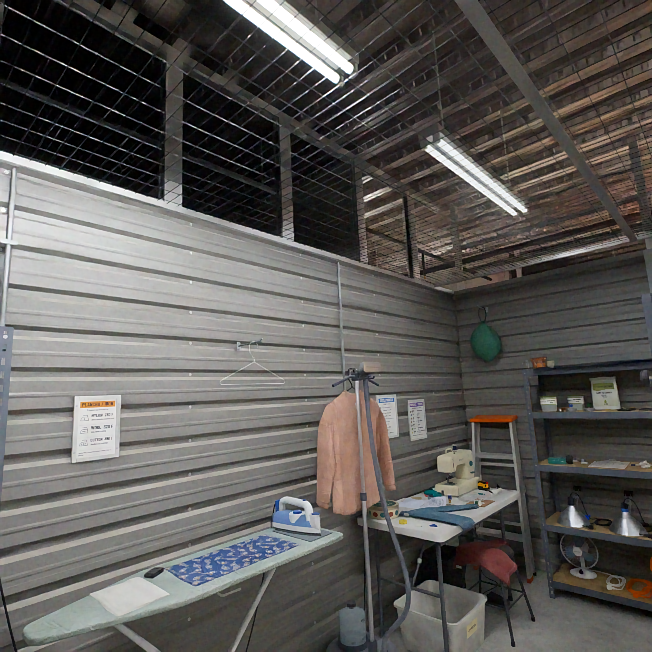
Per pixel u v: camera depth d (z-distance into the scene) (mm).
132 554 1716
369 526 2584
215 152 3207
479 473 3786
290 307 2558
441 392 3772
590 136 3299
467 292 4108
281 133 2755
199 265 2142
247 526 2143
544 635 2582
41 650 1462
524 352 3717
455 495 3018
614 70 2669
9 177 1598
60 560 1539
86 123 2924
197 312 2115
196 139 3162
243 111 2805
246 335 2290
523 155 3601
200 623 1878
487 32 1129
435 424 3580
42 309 1614
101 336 1771
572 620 2731
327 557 2505
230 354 2198
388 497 2975
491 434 3832
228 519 2051
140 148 3160
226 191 3965
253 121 2871
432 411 3612
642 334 3140
